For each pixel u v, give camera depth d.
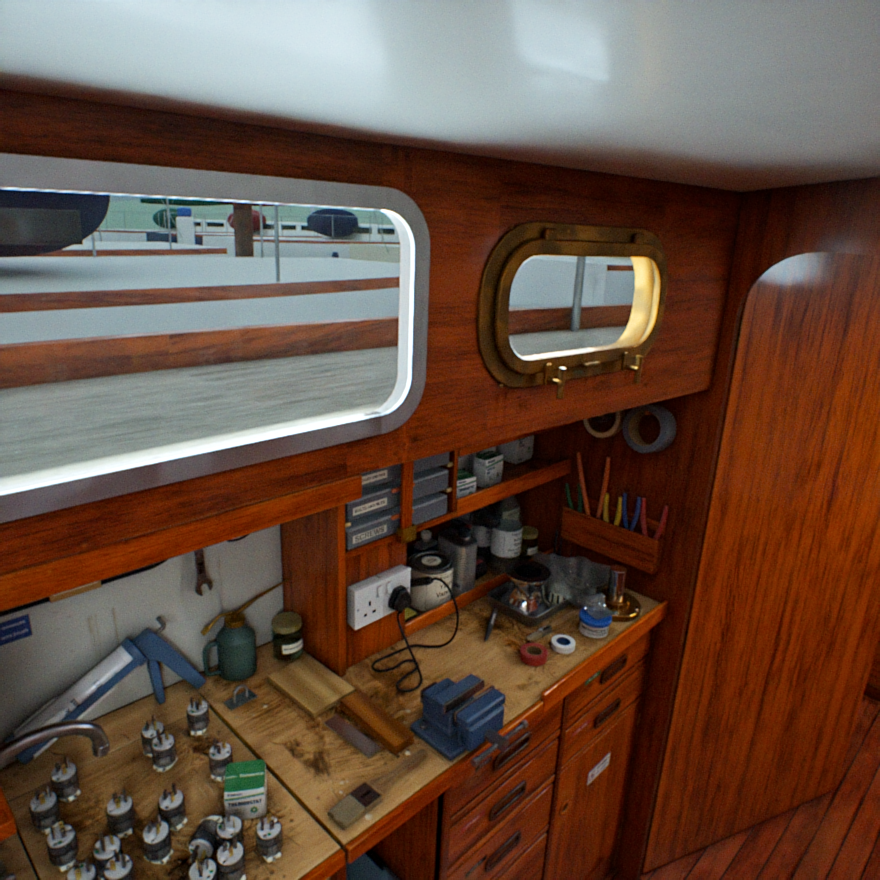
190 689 1.271
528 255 0.941
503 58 0.493
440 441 0.946
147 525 0.673
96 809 0.997
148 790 1.037
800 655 1.882
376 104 0.605
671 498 1.573
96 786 1.039
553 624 1.515
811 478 1.665
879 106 0.657
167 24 0.404
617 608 1.578
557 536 1.768
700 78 0.556
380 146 0.761
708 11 0.410
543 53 0.485
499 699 1.138
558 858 1.591
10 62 0.449
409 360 0.868
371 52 0.470
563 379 1.006
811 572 1.784
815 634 1.881
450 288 0.885
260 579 1.373
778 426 1.558
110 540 0.649
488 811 1.277
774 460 1.587
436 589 1.540
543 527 1.870
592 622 1.479
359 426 0.834
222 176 0.635
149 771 1.074
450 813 1.170
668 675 1.669
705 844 1.983
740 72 0.540
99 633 1.151
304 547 1.324
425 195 0.820
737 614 1.706
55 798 0.952
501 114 0.659
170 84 0.518
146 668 1.233
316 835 0.974
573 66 0.517
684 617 1.606
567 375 1.092
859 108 0.665
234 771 1.009
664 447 1.523
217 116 0.615
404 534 1.329
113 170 0.566
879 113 0.687
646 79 0.557
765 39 0.462
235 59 0.472
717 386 1.444
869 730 2.508
